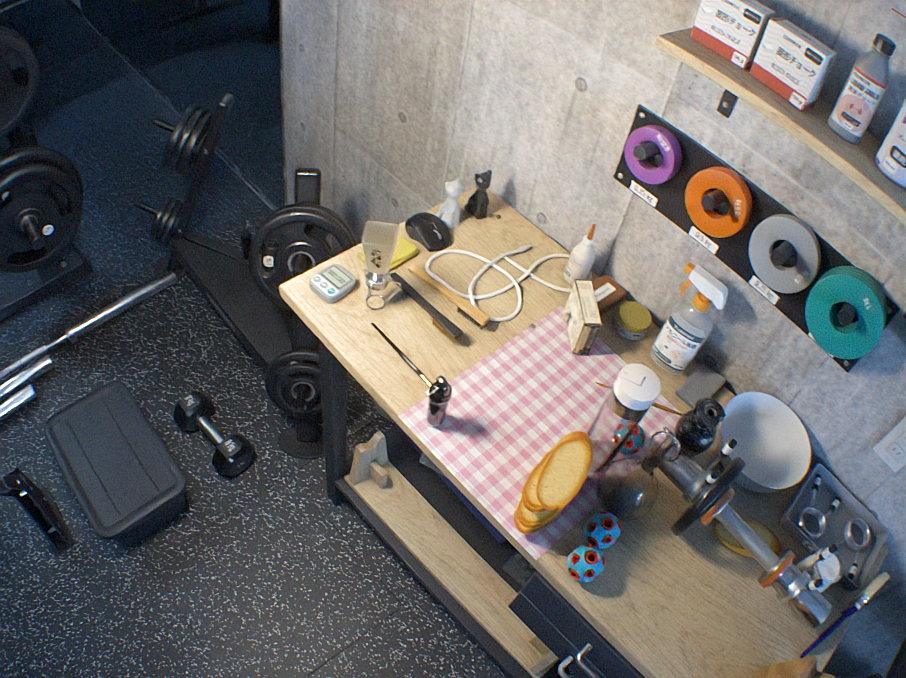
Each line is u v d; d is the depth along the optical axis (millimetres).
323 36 1686
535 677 1397
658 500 1035
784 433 1098
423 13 1349
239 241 2418
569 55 1119
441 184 1625
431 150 1587
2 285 2179
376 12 1466
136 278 2261
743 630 895
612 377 1182
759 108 732
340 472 1674
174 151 1751
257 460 1883
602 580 943
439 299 1257
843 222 849
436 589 1534
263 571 1679
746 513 1029
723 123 945
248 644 1547
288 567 1695
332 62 1718
